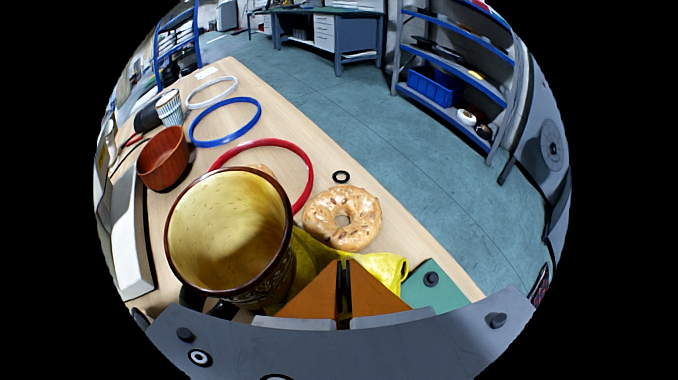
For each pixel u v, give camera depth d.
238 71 0.622
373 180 0.320
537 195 1.322
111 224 0.198
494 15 0.608
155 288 0.199
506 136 1.596
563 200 0.753
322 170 0.333
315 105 2.027
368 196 0.268
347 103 2.044
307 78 2.440
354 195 0.271
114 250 0.168
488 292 0.910
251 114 0.436
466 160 1.575
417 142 1.692
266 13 2.992
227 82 0.569
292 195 0.305
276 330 0.050
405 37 2.098
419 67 1.940
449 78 1.861
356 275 0.109
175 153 0.278
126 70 2.904
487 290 0.920
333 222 0.258
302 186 0.314
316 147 0.364
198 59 1.486
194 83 0.620
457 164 1.545
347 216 0.284
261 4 4.398
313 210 0.259
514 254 1.028
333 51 2.231
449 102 1.749
